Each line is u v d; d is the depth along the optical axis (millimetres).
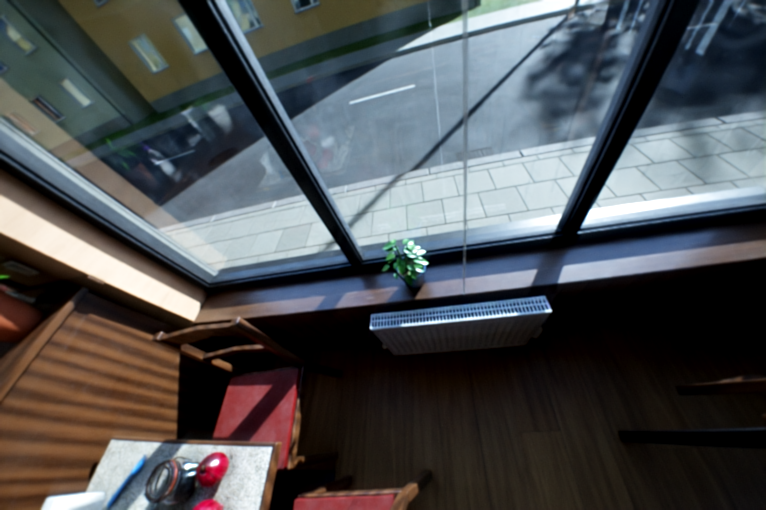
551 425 1051
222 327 764
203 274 1186
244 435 899
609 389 1077
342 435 1219
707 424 914
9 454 592
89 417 782
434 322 909
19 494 594
